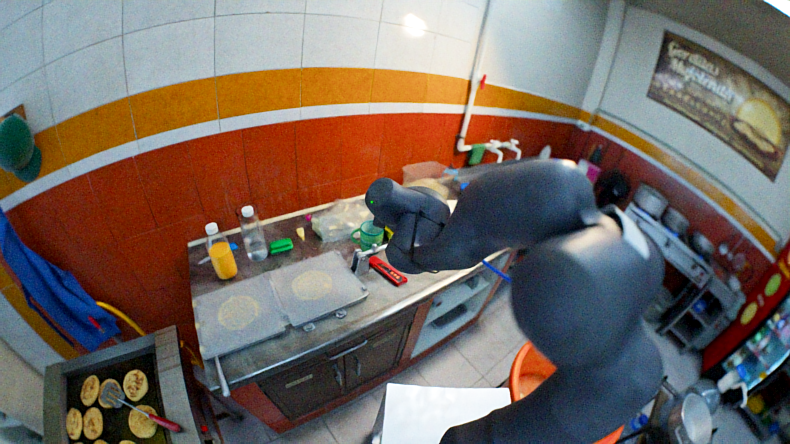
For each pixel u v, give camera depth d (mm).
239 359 616
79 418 252
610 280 150
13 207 260
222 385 517
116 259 694
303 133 981
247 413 1136
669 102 1663
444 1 927
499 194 288
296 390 895
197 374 1217
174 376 490
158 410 421
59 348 539
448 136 1482
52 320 494
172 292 951
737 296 1121
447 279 991
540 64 1588
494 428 291
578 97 2265
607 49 1926
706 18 769
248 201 997
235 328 668
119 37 359
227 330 656
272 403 835
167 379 475
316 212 1211
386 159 1319
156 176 689
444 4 938
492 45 1248
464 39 1121
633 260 167
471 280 1528
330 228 1057
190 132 700
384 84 1056
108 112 460
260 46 682
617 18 1659
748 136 990
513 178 276
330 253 984
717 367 1173
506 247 331
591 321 147
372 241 990
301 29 724
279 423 995
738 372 496
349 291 858
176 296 975
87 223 550
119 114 492
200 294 726
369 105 1081
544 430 217
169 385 465
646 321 2018
